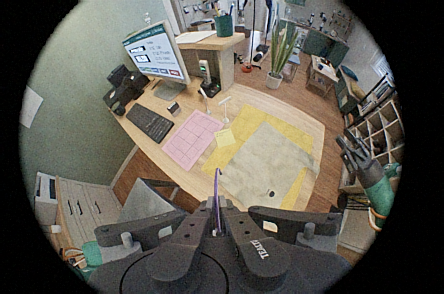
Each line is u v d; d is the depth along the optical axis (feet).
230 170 1.276
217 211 0.326
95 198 2.440
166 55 1.152
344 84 3.226
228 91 1.885
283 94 4.756
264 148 1.310
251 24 3.736
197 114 1.742
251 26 3.846
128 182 3.993
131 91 2.223
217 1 5.147
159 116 1.797
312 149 1.218
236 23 9.159
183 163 1.432
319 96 4.417
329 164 2.980
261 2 2.350
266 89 5.028
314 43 5.241
